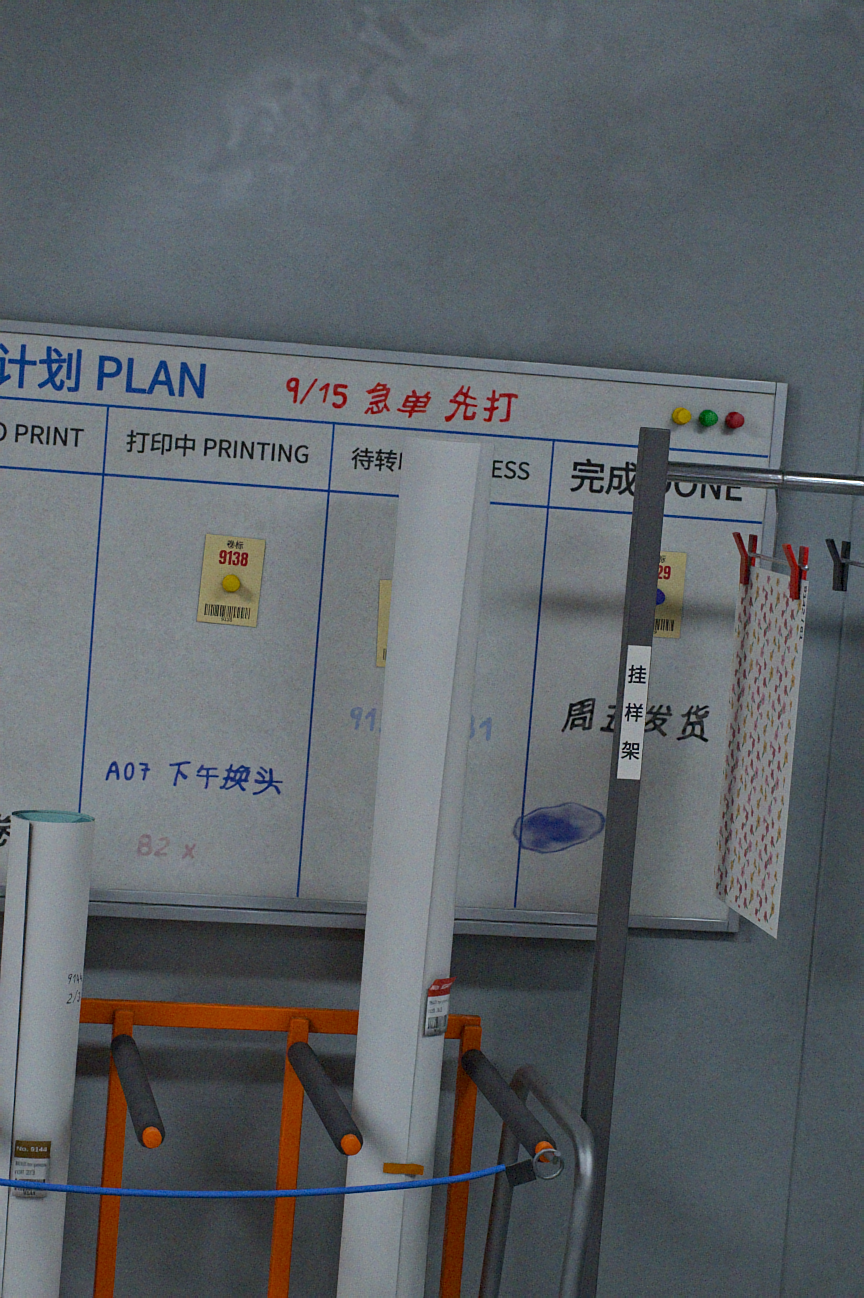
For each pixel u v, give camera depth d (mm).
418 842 3711
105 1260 3862
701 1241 4090
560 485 3945
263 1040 3966
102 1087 3937
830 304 3994
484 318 3921
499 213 3911
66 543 3848
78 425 3836
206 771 3905
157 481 3859
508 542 3941
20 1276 3697
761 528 3994
